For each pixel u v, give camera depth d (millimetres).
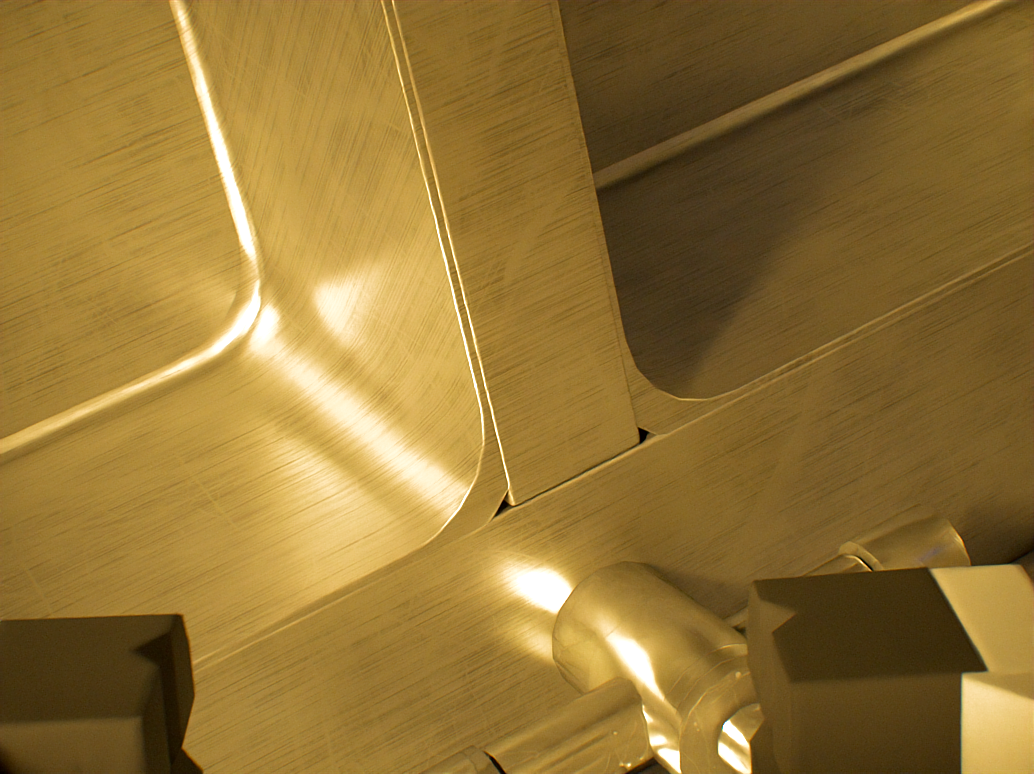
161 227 811
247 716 694
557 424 714
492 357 693
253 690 692
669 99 903
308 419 784
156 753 112
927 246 805
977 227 809
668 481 746
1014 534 840
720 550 768
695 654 695
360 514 730
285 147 758
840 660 110
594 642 724
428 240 678
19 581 737
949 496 815
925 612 116
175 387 828
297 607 692
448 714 734
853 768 109
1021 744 105
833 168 872
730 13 904
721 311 795
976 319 791
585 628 729
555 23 663
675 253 839
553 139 676
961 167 851
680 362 770
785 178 873
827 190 857
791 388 759
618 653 714
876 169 864
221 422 799
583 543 737
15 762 109
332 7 667
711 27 901
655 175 898
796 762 109
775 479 770
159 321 824
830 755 109
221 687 685
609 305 708
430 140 655
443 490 718
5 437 810
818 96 931
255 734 698
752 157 895
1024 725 104
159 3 781
